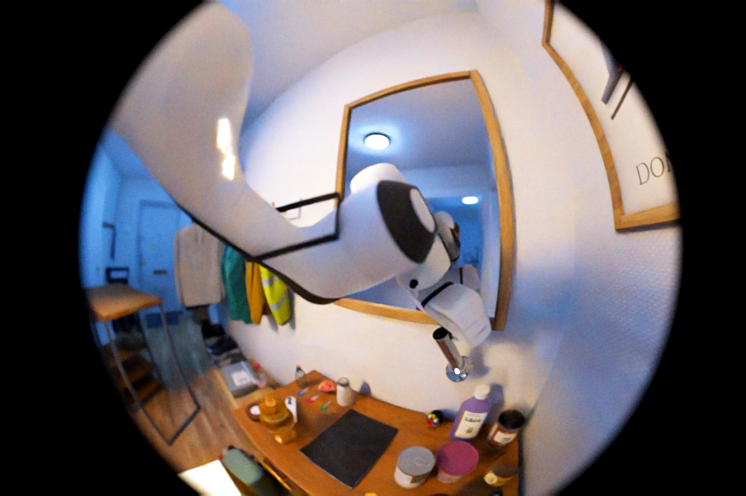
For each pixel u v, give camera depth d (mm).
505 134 332
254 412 304
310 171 655
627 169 68
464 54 346
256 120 1103
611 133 76
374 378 512
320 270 170
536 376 279
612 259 127
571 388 148
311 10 306
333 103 617
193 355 1132
